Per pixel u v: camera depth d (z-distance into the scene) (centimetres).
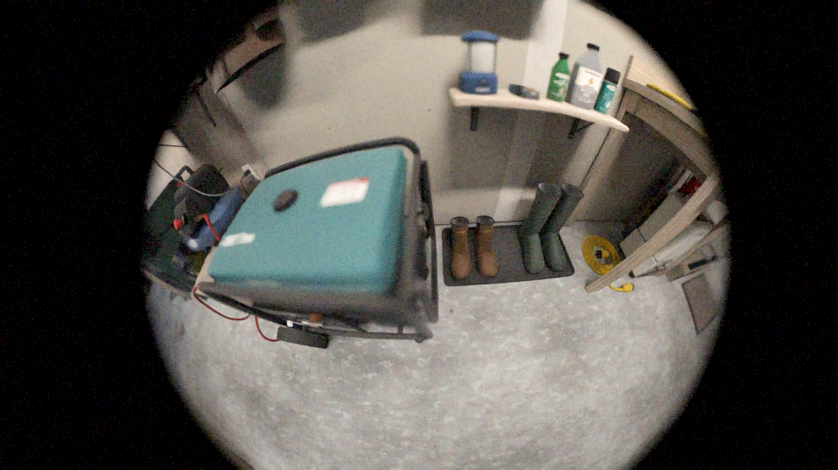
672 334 52.1
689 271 54.3
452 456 46.4
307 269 26.2
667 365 43.9
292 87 38.6
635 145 51.6
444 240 102.9
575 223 104.1
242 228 34.7
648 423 30.8
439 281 90.0
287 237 30.5
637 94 28.7
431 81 45.1
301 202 36.2
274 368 66.0
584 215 99.2
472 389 62.1
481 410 56.8
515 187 83.7
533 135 59.8
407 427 54.5
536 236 85.1
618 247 88.1
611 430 37.9
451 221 87.0
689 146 18.0
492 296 83.6
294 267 26.4
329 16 22.1
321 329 69.4
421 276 58.8
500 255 94.9
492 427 52.2
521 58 36.1
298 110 46.5
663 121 24.3
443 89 47.5
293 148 59.3
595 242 93.0
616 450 30.2
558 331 70.7
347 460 43.9
